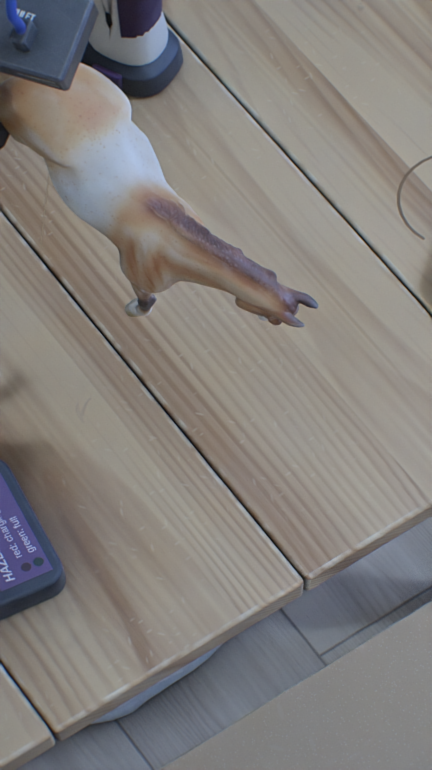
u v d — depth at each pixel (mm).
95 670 1092
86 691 1087
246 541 1122
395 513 1128
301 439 1148
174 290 1188
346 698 1074
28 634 1101
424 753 1061
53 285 1190
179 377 1165
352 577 1893
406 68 1252
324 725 1068
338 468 1140
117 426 1152
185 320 1180
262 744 1064
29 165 1225
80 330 1178
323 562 1117
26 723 1080
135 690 1099
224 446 1146
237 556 1119
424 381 1162
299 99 1243
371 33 1263
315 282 1190
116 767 1820
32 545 1090
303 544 1121
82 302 1186
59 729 1079
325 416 1154
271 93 1245
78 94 945
